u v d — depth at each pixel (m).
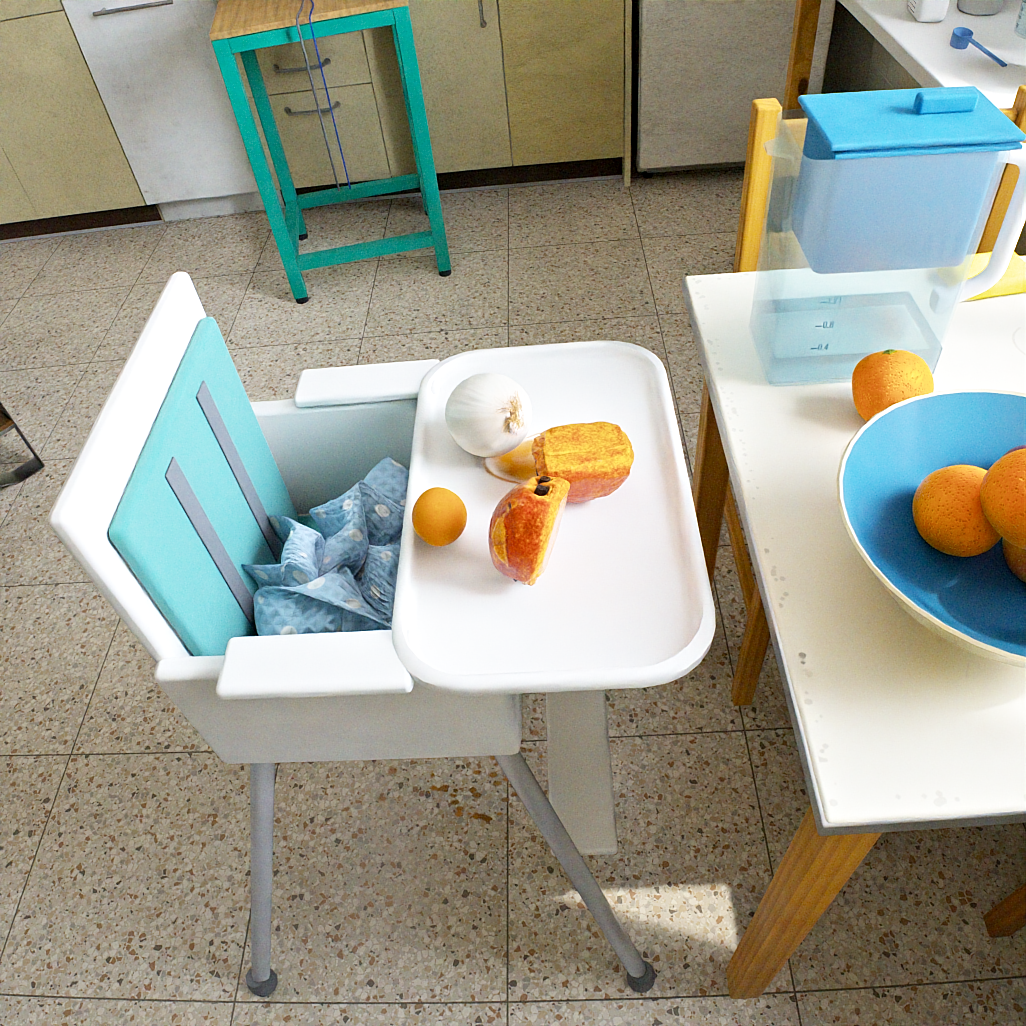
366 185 2.517
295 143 2.524
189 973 1.166
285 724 0.726
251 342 2.238
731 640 1.462
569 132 2.501
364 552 0.836
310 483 0.971
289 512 0.952
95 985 1.163
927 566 0.634
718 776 1.296
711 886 1.184
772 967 0.934
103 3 2.195
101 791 1.376
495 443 0.738
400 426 0.902
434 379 0.866
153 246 2.683
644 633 0.642
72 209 2.678
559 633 0.649
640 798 1.285
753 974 0.961
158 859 1.287
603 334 2.107
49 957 1.194
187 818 1.330
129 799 1.362
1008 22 1.219
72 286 2.562
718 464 1.092
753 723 1.351
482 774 1.338
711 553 1.235
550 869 1.224
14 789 1.391
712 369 0.830
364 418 0.893
